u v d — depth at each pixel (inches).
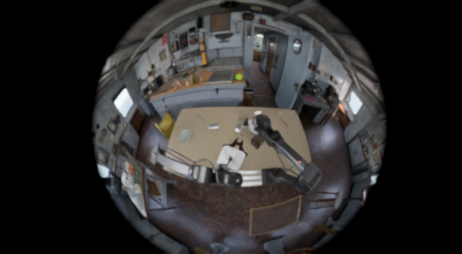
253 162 25.20
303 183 7.37
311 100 49.21
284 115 36.22
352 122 35.79
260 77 123.36
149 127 66.93
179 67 54.33
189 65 55.99
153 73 45.63
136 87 39.84
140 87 48.81
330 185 28.26
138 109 54.34
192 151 26.48
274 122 33.87
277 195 39.20
